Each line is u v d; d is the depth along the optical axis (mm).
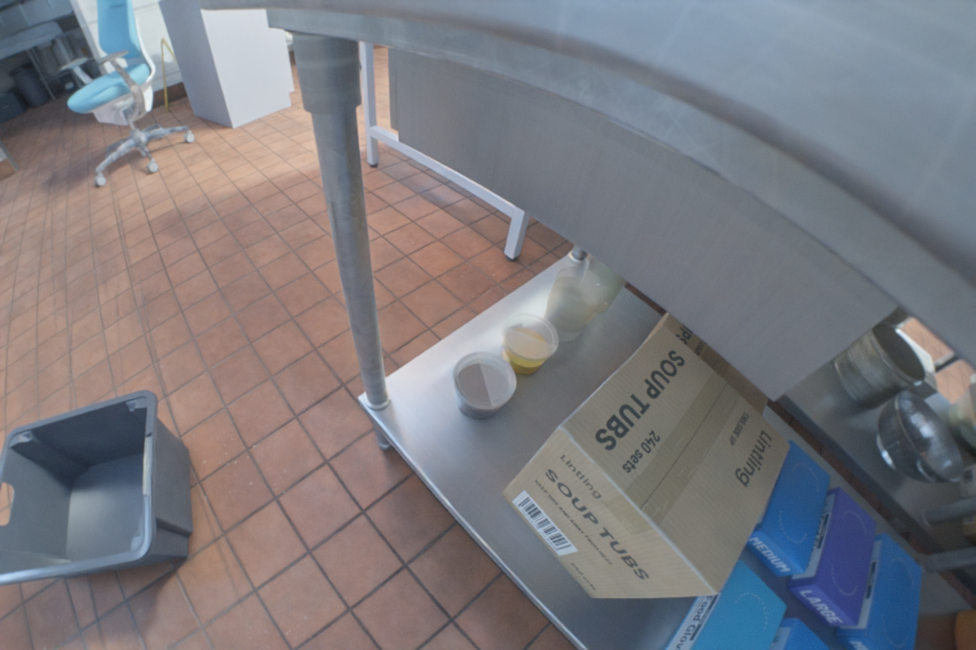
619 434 356
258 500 812
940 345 1239
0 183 1990
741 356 211
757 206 159
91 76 4260
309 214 1479
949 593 410
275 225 1435
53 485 704
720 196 174
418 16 83
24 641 529
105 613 609
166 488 683
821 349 162
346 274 416
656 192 207
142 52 1553
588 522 402
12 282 1255
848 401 723
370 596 705
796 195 68
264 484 836
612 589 429
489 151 300
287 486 838
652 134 92
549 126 241
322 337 1102
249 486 830
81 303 1172
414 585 723
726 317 209
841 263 134
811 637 374
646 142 193
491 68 120
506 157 290
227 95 1950
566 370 760
